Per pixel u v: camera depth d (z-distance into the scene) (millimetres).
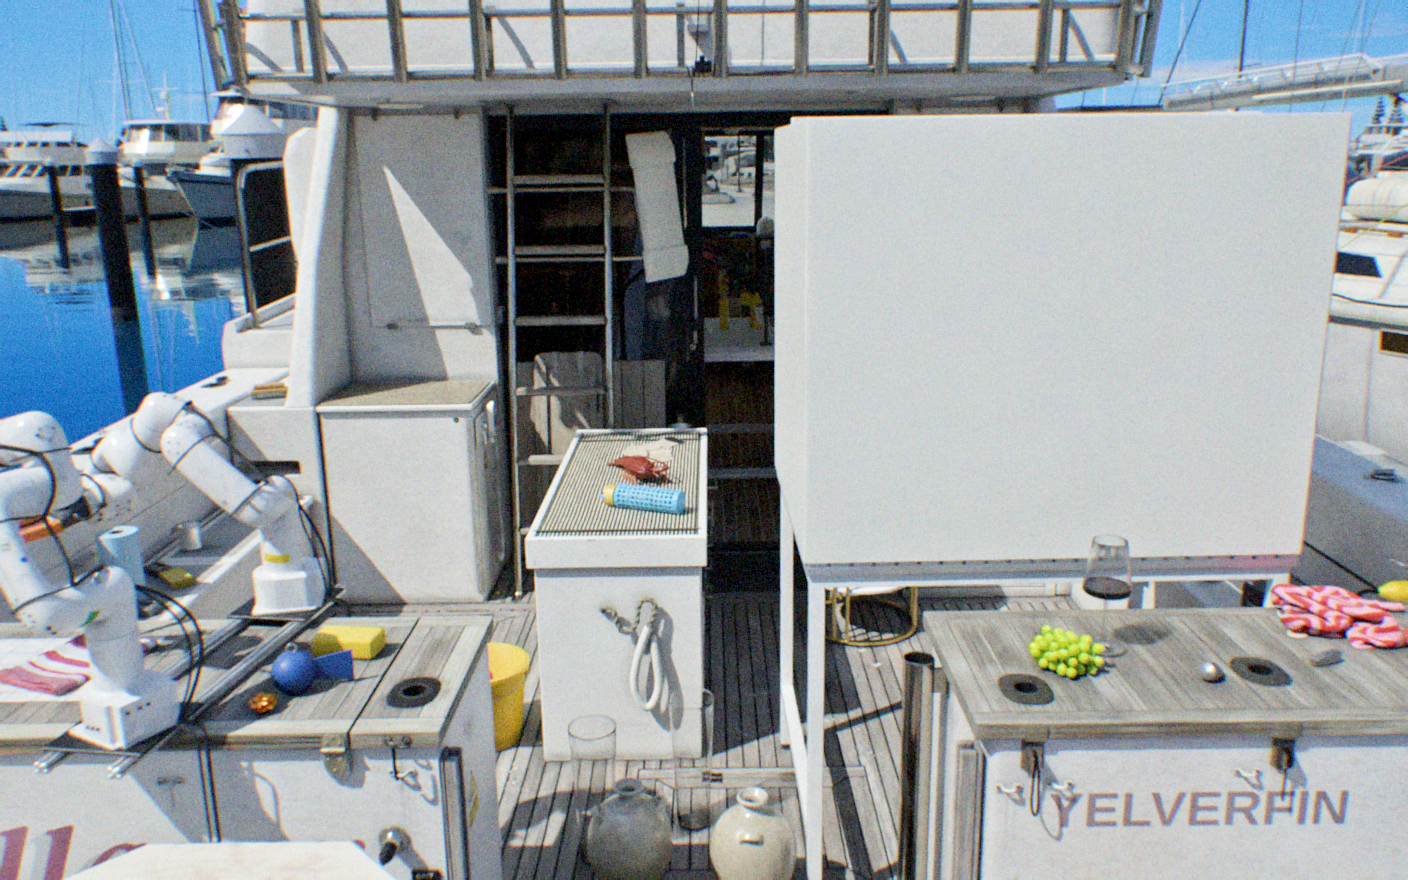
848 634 4131
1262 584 3132
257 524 2265
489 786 2399
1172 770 1962
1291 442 2419
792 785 3234
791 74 3482
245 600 3859
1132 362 2370
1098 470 2426
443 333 4825
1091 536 2462
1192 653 2181
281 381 4915
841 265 2310
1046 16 3377
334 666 2094
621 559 3205
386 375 4869
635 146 4477
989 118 2245
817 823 2636
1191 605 3408
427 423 4424
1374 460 6492
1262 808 1980
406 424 4425
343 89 3593
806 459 2414
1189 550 2474
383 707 2015
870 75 3582
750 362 8970
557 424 4961
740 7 3434
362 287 4778
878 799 3157
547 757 3375
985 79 3585
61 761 1840
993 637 2265
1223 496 2446
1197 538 2468
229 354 5120
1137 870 2010
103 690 1856
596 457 4073
